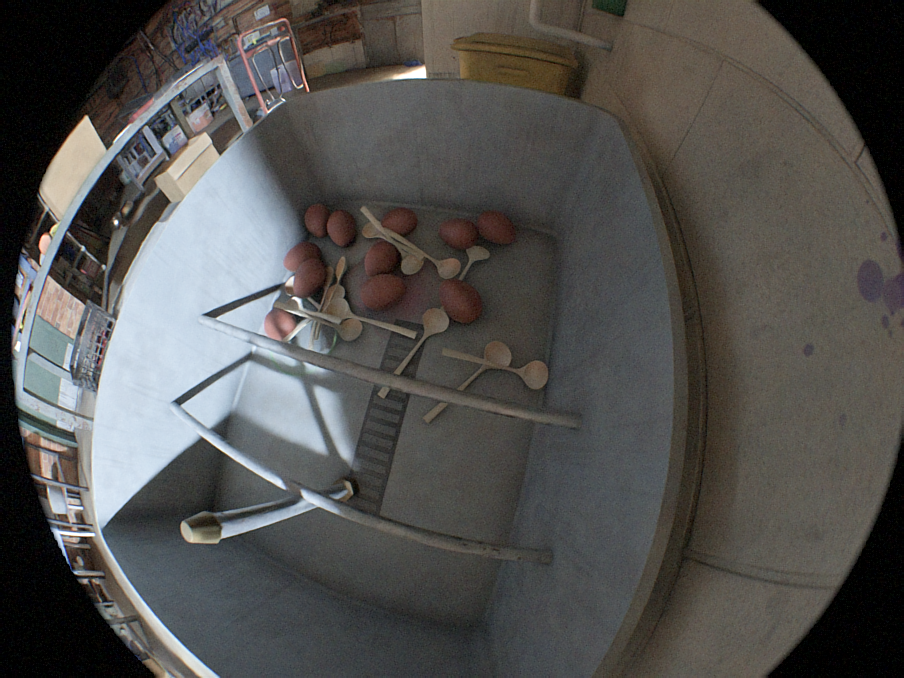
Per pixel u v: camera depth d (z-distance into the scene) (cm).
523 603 21.4
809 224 5.7
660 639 8.0
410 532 22.0
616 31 29.6
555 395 36.0
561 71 60.6
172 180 73.4
